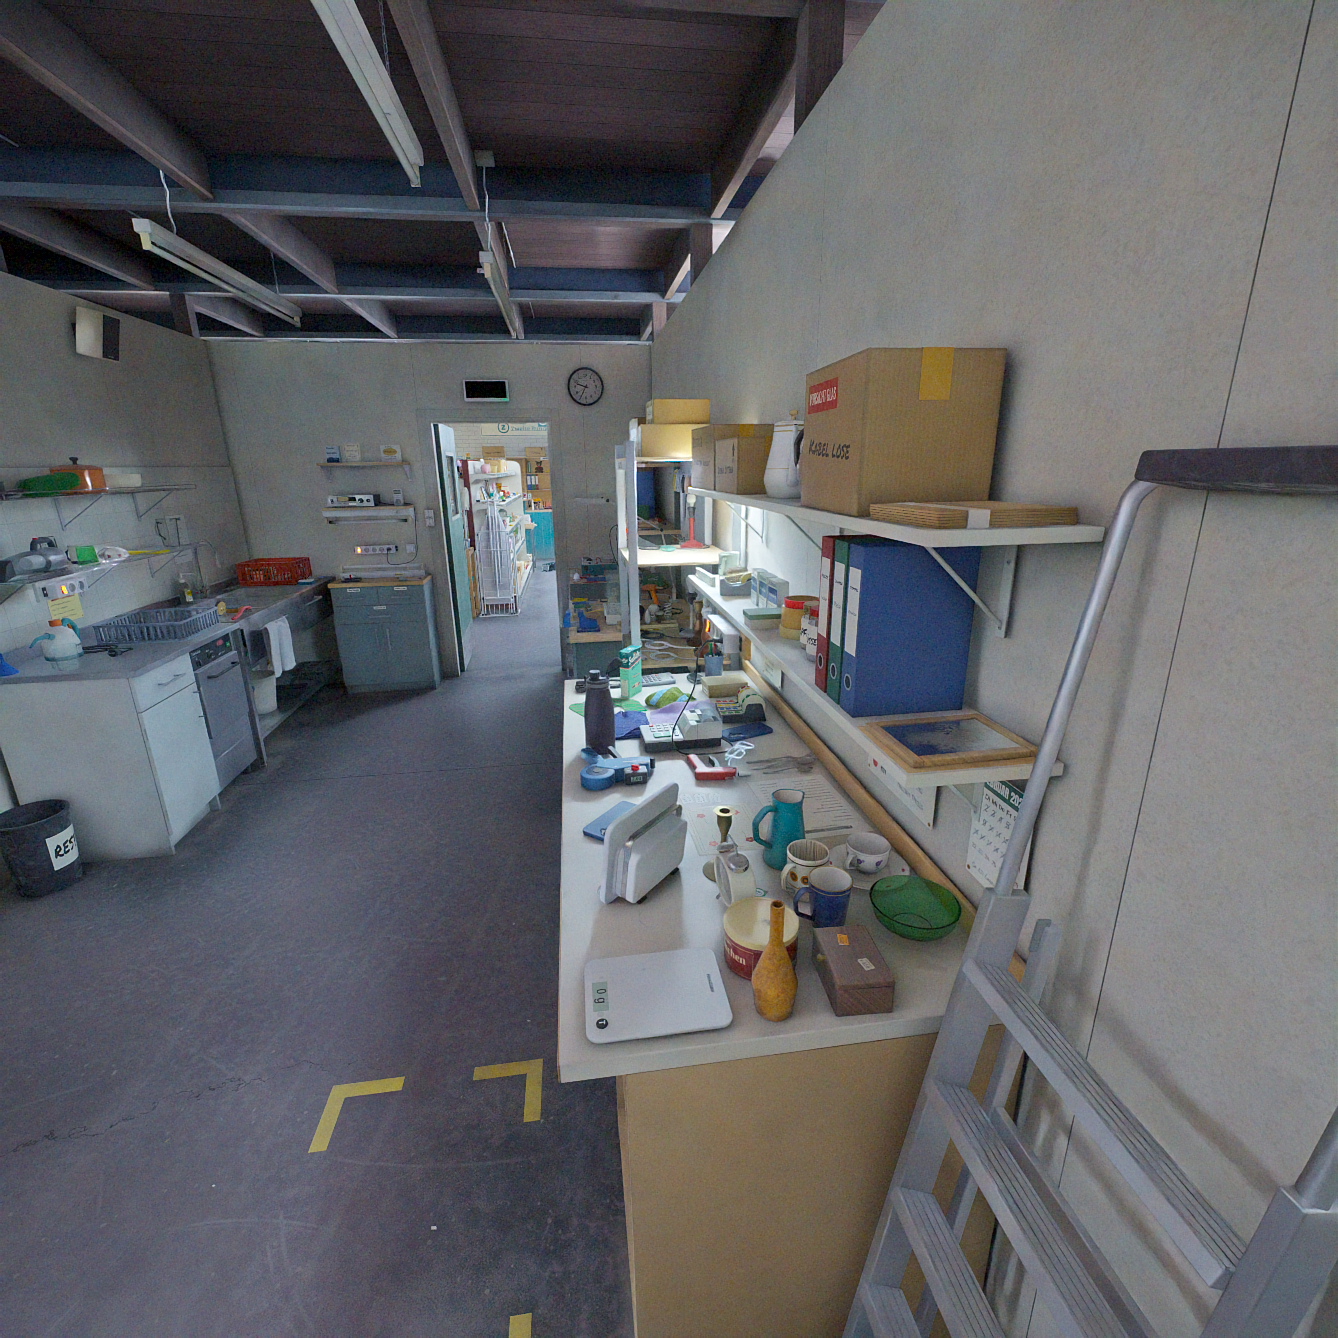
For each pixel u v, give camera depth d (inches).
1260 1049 27.58
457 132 100.71
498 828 130.29
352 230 157.53
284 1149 69.32
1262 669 26.65
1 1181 66.59
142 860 121.30
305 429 197.58
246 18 83.14
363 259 179.46
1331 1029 24.86
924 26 47.84
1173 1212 23.86
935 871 51.07
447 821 133.14
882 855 52.28
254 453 197.49
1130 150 31.40
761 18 84.55
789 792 55.74
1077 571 36.16
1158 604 31.24
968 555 42.28
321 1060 79.70
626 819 49.46
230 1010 87.29
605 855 48.81
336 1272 58.64
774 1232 43.77
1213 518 28.33
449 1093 75.26
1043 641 39.10
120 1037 83.36
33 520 123.28
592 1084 76.10
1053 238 36.56
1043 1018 33.27
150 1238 61.45
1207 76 27.54
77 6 80.56
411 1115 72.77
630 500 100.67
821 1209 43.77
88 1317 55.77
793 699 85.81
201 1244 60.91
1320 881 24.95
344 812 137.22
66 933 102.35
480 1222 62.36
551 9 82.32
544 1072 77.70
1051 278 36.87
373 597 200.82
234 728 147.08
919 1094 39.69
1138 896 33.31
